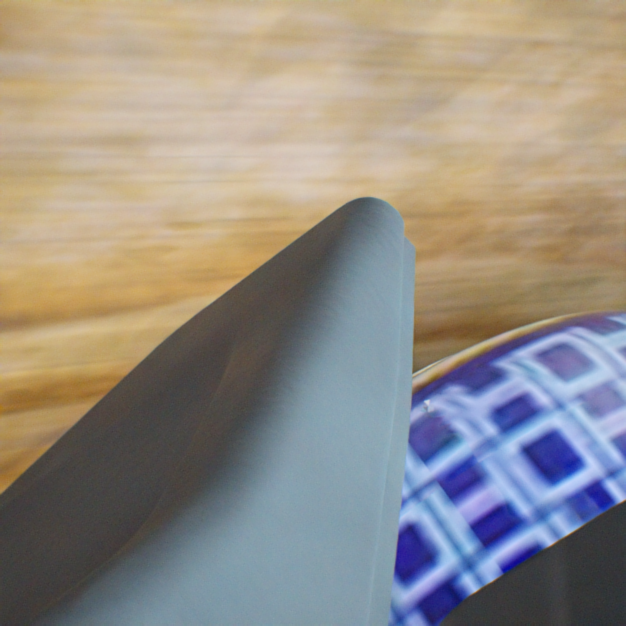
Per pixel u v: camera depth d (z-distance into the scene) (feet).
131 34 0.535
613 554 0.242
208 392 0.191
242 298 0.220
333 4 0.580
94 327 0.652
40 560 0.186
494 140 0.710
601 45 0.699
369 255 0.206
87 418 0.226
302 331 0.180
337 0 0.579
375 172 0.678
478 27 0.639
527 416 0.736
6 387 0.651
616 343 0.771
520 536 0.707
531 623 0.244
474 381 0.755
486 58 0.659
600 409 0.739
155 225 0.622
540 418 0.735
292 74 0.598
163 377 0.210
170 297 0.666
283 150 0.631
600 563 0.243
